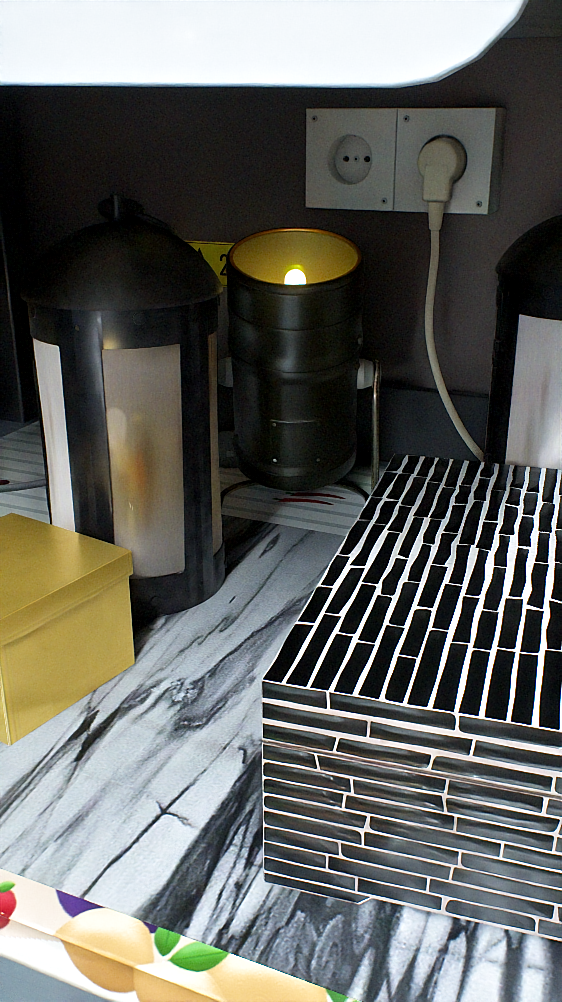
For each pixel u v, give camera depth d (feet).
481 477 1.887
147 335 1.823
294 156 2.799
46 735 1.665
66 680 1.718
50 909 1.305
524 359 2.174
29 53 0.704
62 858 1.389
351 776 1.227
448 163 2.438
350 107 2.684
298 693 1.203
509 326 2.189
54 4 0.682
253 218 2.920
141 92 2.924
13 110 3.129
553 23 1.721
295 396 2.295
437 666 1.241
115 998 1.263
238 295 2.194
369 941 1.249
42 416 2.016
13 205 3.131
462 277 2.724
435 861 1.238
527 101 2.494
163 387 1.880
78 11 0.677
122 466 1.920
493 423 2.314
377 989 1.180
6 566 1.722
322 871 1.301
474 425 2.823
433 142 2.438
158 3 0.651
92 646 1.758
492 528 1.654
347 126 2.572
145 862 1.382
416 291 2.793
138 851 1.402
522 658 1.259
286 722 1.226
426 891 1.260
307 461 2.423
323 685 1.201
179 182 2.978
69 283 1.797
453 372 2.834
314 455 2.416
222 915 1.290
